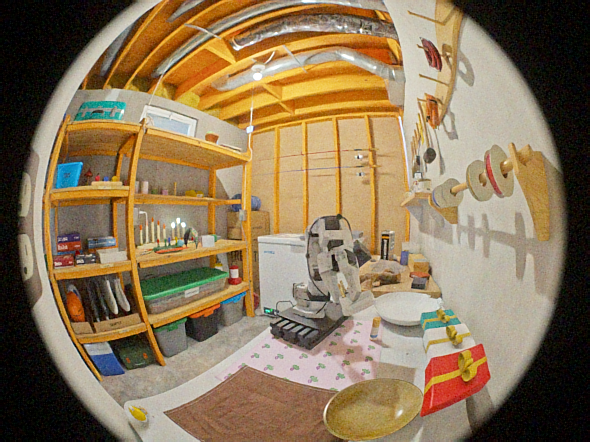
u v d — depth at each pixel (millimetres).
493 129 160
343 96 2018
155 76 1017
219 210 2412
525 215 89
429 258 994
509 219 172
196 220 2085
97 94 433
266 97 1995
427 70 441
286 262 1919
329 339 480
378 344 424
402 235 2096
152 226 1390
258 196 2876
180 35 644
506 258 177
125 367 637
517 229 130
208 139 1518
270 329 512
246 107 2116
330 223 411
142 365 802
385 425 125
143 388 538
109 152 978
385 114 1989
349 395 220
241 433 146
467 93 212
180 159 1748
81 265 516
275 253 1964
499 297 173
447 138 542
